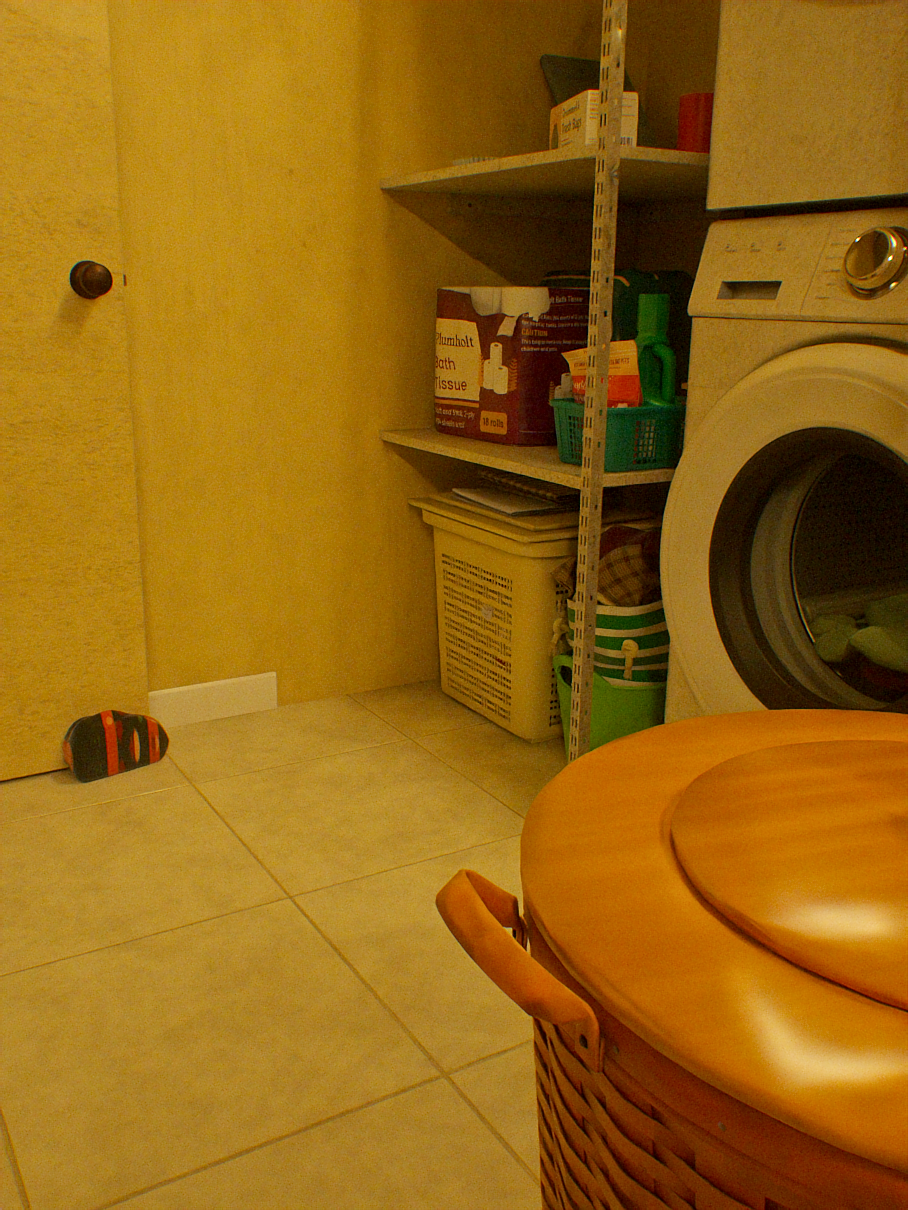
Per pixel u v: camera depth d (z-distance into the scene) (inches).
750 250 60.04
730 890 22.09
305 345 89.83
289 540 93.13
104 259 75.38
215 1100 49.31
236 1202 43.81
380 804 78.16
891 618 65.53
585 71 94.62
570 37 95.54
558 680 82.49
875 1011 19.03
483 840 73.22
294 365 89.75
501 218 96.23
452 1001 56.48
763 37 57.55
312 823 75.21
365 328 92.15
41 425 75.70
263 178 84.97
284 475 91.54
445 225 93.68
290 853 71.14
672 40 97.18
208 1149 46.49
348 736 90.08
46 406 75.59
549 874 23.47
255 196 84.98
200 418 86.83
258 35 82.32
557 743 89.31
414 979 58.25
